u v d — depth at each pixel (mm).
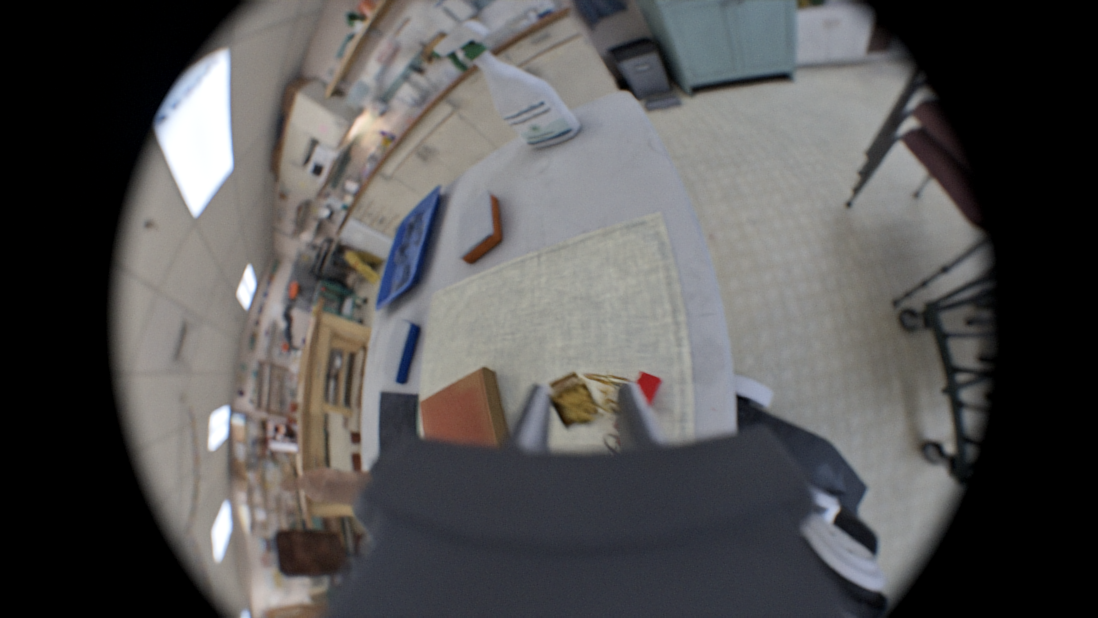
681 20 592
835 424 425
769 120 770
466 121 1386
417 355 399
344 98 1159
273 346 2972
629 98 318
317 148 1319
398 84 1268
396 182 1838
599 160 303
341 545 1373
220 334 1351
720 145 933
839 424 414
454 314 365
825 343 525
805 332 585
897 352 308
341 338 1773
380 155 1980
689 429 166
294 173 1487
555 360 250
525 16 887
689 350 185
